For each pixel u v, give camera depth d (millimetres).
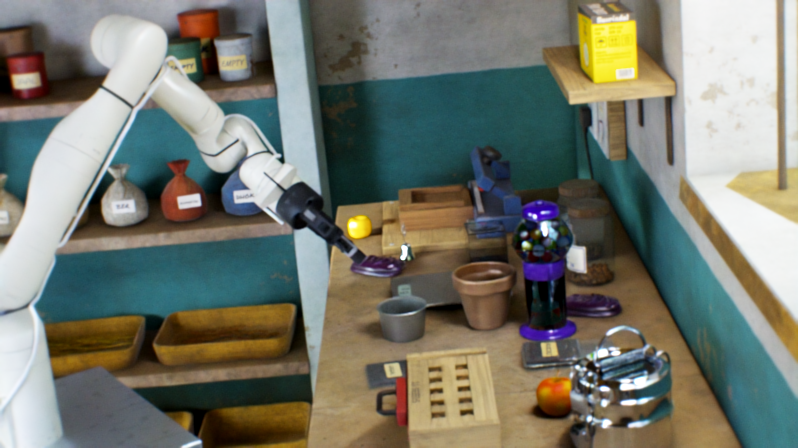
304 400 3926
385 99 3670
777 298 1673
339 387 2255
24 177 3728
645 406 1889
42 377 2199
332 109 3677
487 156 2979
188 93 2340
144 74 2207
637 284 2585
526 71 3649
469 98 3670
